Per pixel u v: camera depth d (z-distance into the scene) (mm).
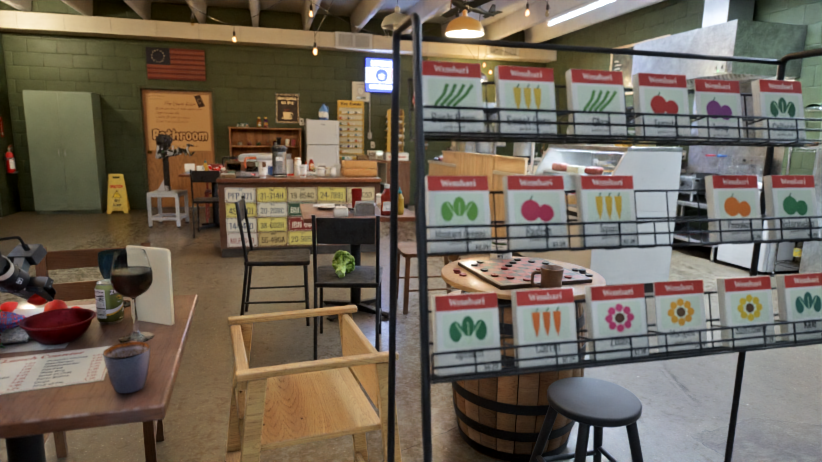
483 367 922
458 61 9855
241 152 9167
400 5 8394
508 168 5773
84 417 989
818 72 5237
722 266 5562
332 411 1467
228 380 2788
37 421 968
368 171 5936
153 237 6566
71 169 8169
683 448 2242
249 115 9109
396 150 1040
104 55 8412
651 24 7468
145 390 1082
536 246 974
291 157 9391
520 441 2063
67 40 8254
